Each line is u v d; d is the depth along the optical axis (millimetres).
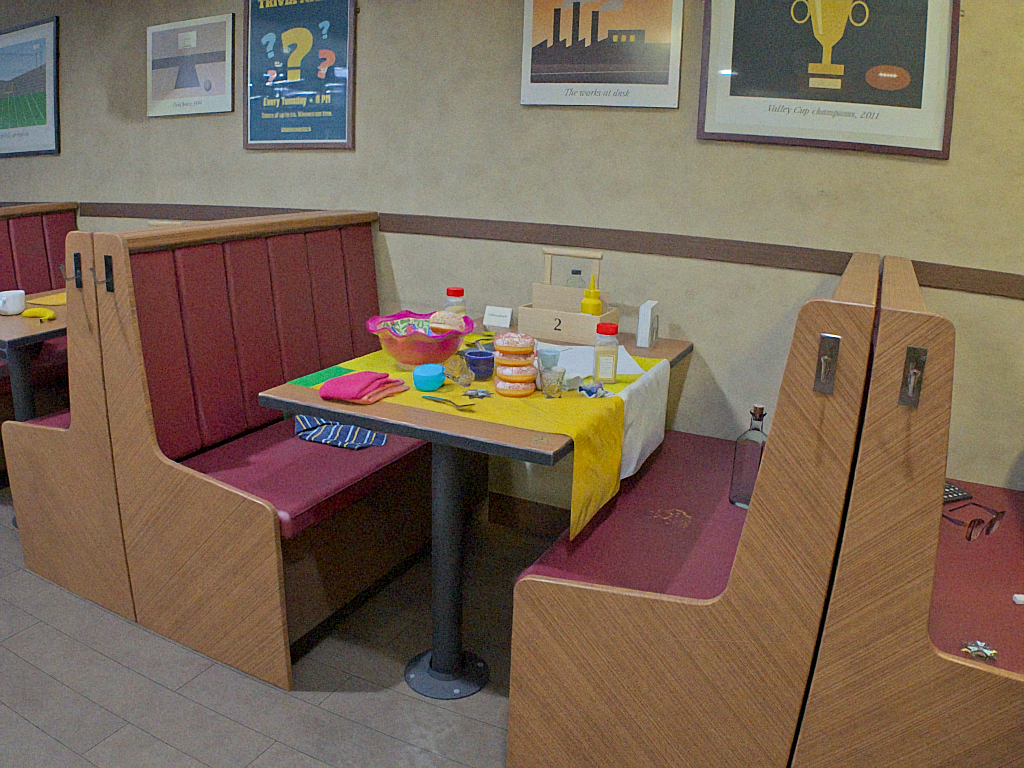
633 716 1479
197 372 2083
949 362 1094
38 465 2162
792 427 1221
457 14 2465
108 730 1691
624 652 1452
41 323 2364
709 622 1363
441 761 1696
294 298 2420
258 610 1868
